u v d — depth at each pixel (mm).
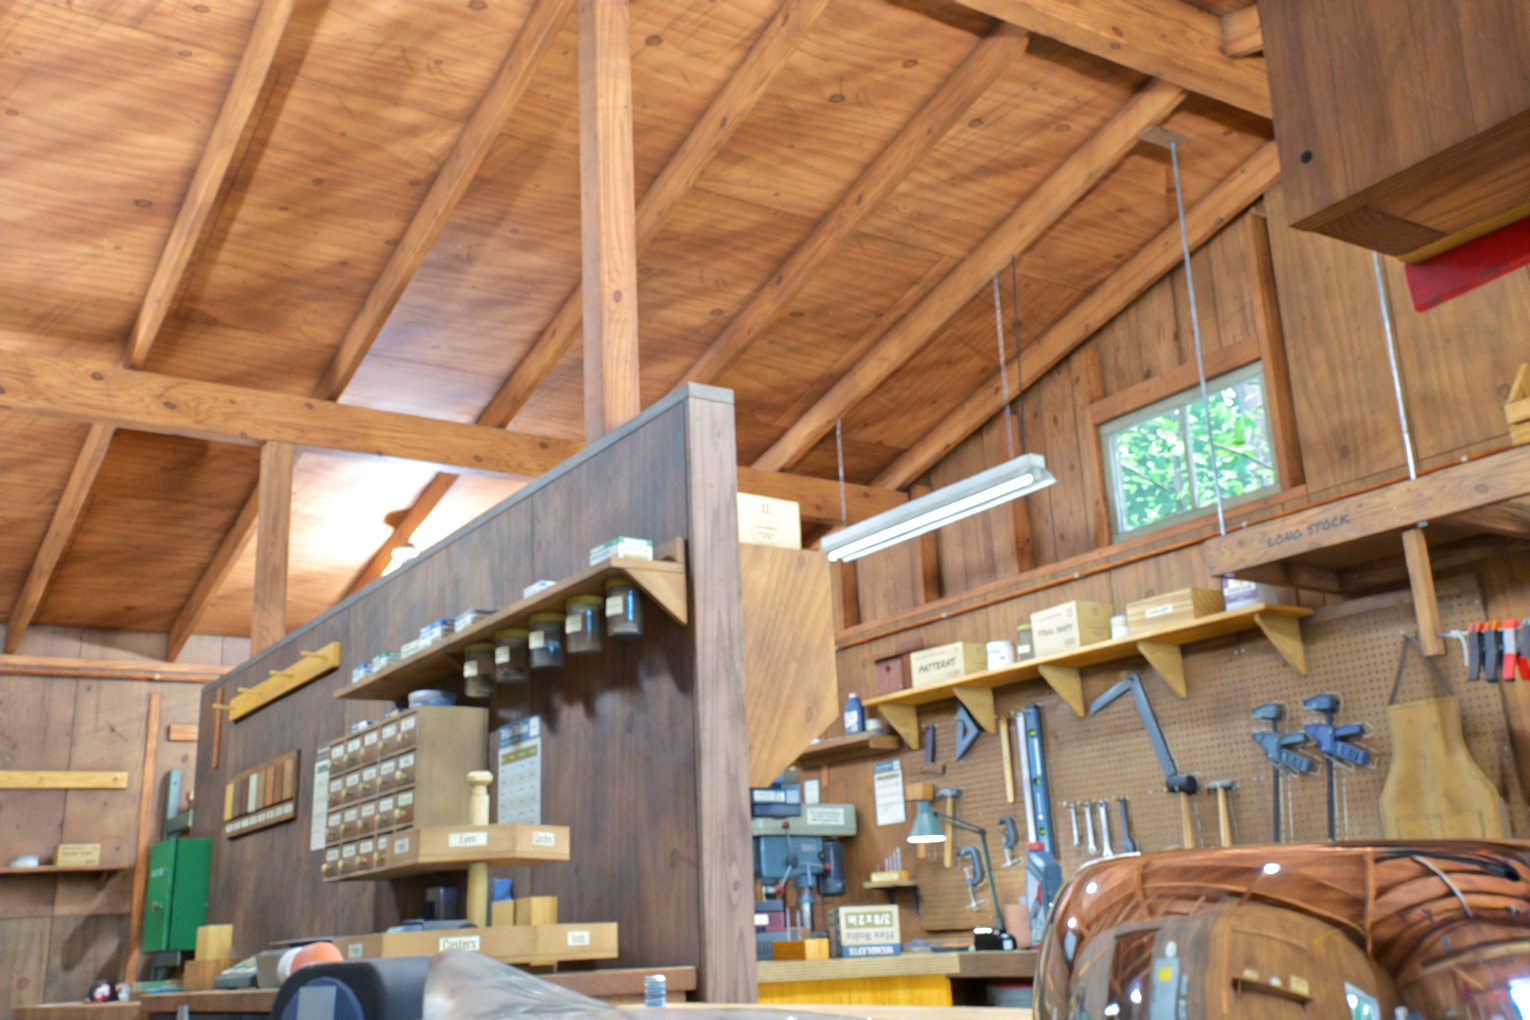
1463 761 4453
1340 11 962
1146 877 254
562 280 5333
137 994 3950
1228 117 5203
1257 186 5368
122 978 6717
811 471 6886
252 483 6162
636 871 2745
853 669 7085
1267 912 236
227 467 6028
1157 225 5677
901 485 6870
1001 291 5874
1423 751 4568
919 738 6582
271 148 4554
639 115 4684
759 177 5033
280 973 2783
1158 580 5580
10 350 5181
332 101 4430
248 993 2765
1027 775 5974
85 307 5049
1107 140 5081
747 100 4515
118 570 6594
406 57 4331
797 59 4594
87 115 4336
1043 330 6176
